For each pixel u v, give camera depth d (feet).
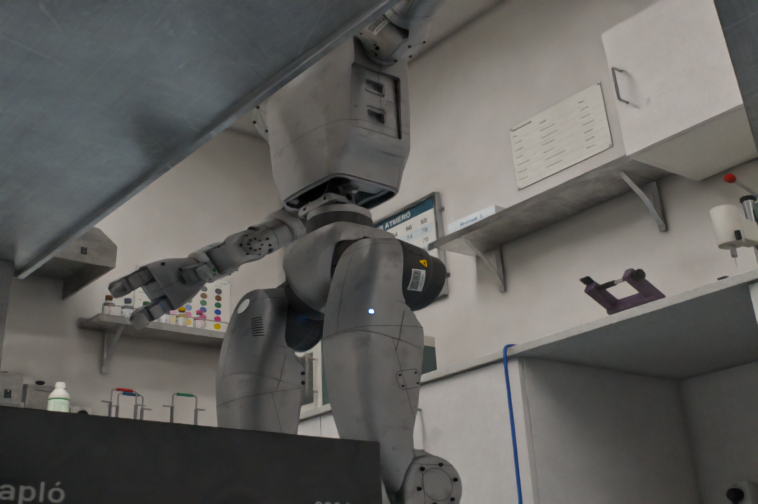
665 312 6.909
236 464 1.262
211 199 14.867
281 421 4.214
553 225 10.886
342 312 3.784
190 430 1.246
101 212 4.786
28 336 12.318
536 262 10.934
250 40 3.511
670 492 8.196
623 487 7.896
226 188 15.118
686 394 8.794
